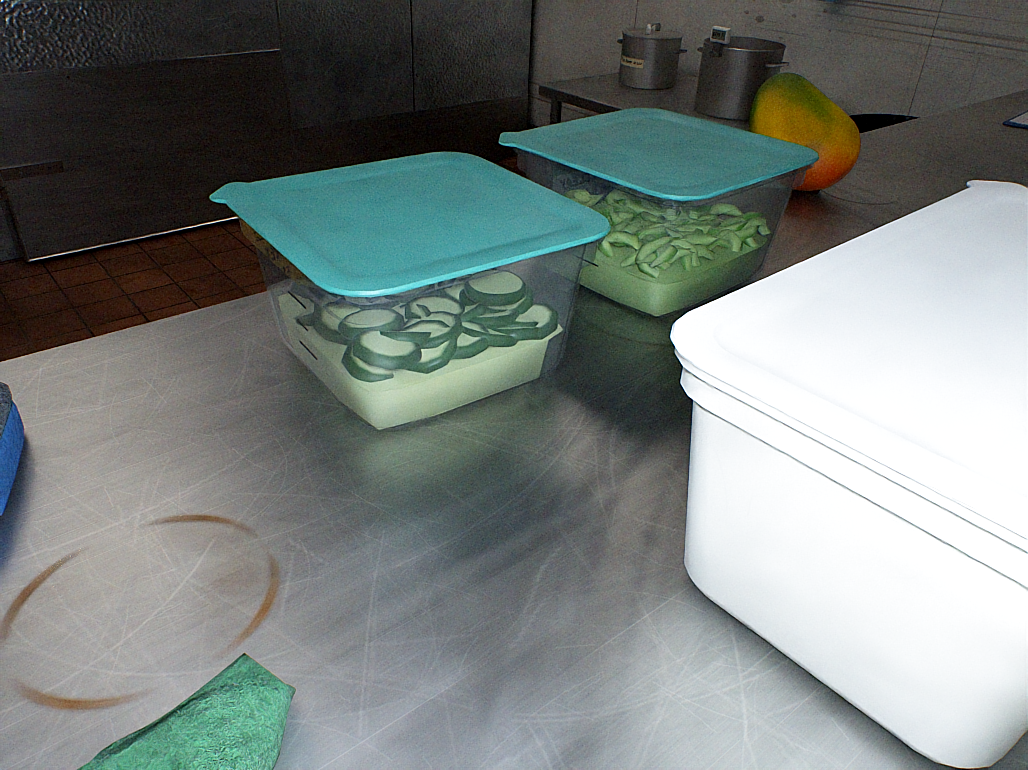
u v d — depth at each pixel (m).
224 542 0.389
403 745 0.302
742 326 0.320
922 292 0.354
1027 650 0.246
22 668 0.325
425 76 3.454
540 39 3.699
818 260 0.374
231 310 0.594
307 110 3.186
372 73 3.291
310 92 3.160
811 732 0.312
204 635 0.342
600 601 0.365
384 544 0.392
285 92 3.011
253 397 0.497
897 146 1.042
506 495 0.426
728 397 0.294
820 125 0.819
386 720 0.310
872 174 0.935
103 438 0.456
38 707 0.310
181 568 0.374
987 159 1.005
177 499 0.415
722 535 0.335
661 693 0.325
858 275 0.367
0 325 2.365
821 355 0.303
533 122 3.923
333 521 0.404
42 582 0.364
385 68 3.318
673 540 0.401
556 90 2.791
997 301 0.349
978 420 0.269
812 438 0.272
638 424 0.486
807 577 0.306
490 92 3.709
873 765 0.301
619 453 0.461
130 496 0.415
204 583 0.367
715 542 0.340
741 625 0.356
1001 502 0.229
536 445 0.465
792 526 0.301
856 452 0.256
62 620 0.346
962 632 0.261
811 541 0.297
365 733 0.305
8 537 0.387
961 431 0.263
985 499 0.230
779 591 0.321
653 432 0.480
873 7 2.491
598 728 0.311
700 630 0.353
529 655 0.339
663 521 0.413
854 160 0.828
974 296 0.353
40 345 2.276
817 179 0.831
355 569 0.377
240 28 2.806
